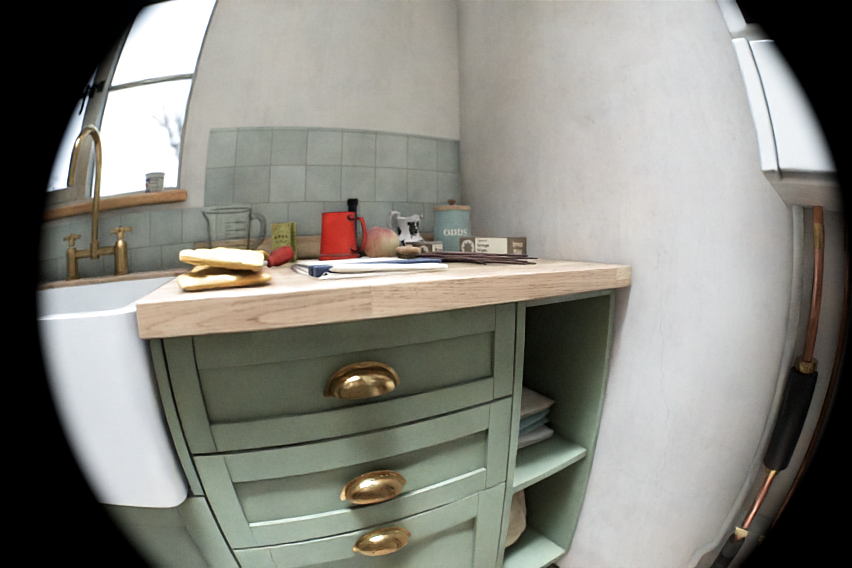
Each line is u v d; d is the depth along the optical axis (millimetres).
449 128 1151
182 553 331
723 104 450
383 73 1013
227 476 376
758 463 381
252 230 880
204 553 346
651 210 635
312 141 931
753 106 222
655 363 646
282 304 370
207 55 727
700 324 557
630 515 664
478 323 550
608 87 670
